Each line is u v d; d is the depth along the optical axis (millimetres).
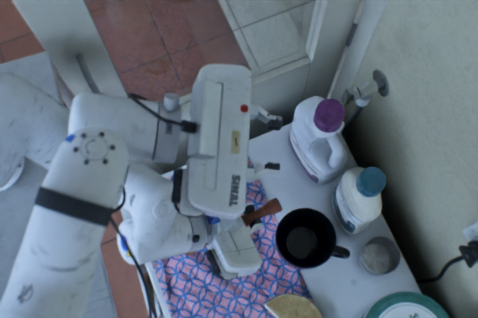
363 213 1086
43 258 592
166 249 940
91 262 609
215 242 999
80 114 697
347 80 1300
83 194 602
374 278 1218
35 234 594
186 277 1216
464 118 879
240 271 996
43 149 762
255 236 1242
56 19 752
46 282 596
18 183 1261
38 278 596
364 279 1217
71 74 886
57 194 593
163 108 729
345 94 1098
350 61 1238
